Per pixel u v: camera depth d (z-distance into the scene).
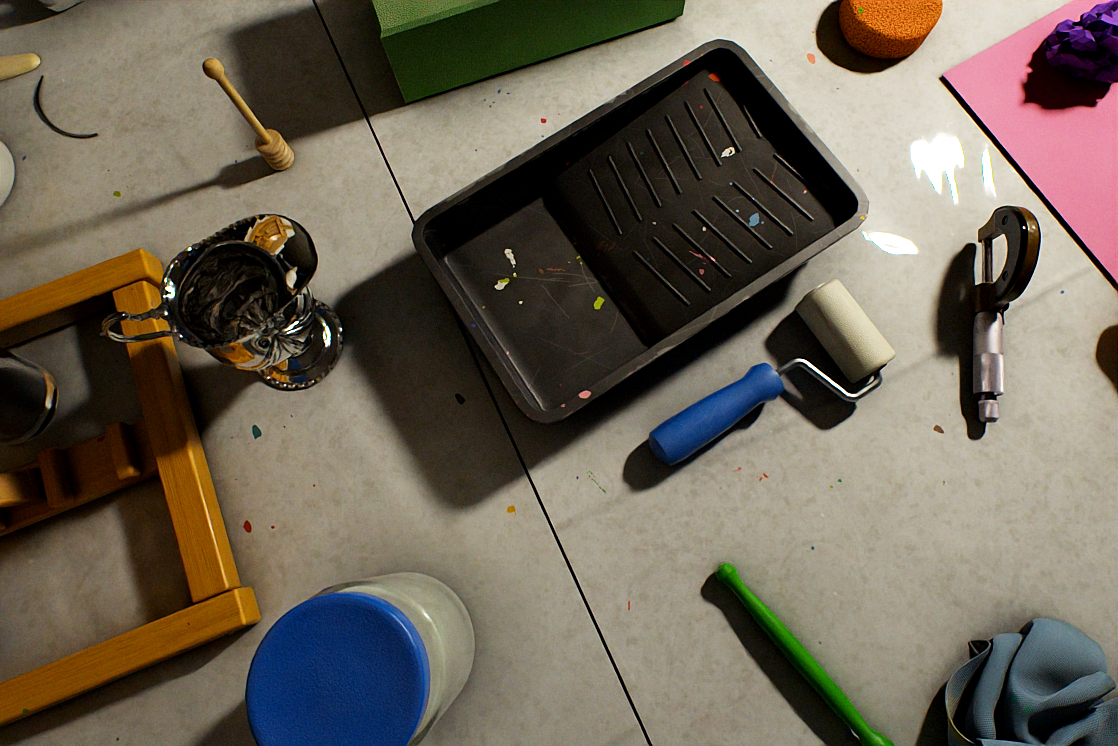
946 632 0.439
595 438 0.478
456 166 0.532
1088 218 0.498
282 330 0.415
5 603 0.467
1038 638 0.412
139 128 0.551
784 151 0.483
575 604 0.452
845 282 0.498
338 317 0.506
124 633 0.436
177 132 0.549
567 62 0.550
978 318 0.474
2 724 0.426
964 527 0.454
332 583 0.461
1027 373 0.477
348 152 0.538
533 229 0.512
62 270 0.524
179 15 0.575
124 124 0.552
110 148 0.548
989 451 0.465
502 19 0.494
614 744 0.431
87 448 0.475
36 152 0.549
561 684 0.441
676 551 0.458
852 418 0.474
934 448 0.467
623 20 0.536
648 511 0.465
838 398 0.478
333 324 0.503
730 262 0.477
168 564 0.469
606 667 0.442
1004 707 0.407
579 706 0.437
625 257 0.490
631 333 0.490
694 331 0.441
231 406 0.493
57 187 0.541
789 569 0.452
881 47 0.525
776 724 0.430
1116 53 0.491
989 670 0.414
